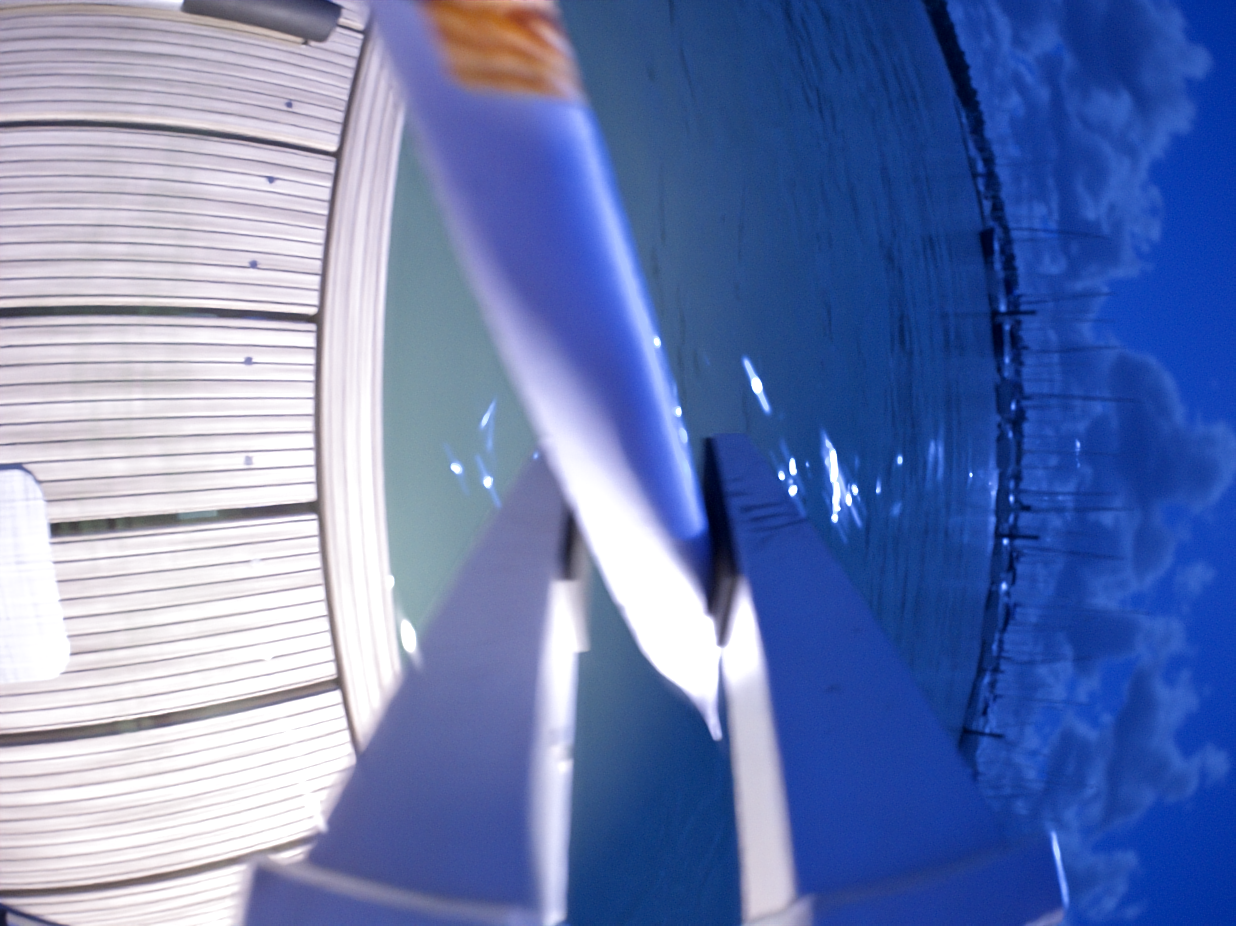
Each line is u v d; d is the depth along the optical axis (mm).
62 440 189
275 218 284
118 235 202
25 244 151
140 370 227
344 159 315
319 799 305
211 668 259
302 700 305
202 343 257
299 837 287
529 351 52
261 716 281
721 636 82
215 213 251
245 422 283
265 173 272
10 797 119
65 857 138
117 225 200
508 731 54
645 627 83
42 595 172
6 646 146
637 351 54
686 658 90
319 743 311
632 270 50
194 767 237
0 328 147
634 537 69
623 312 51
